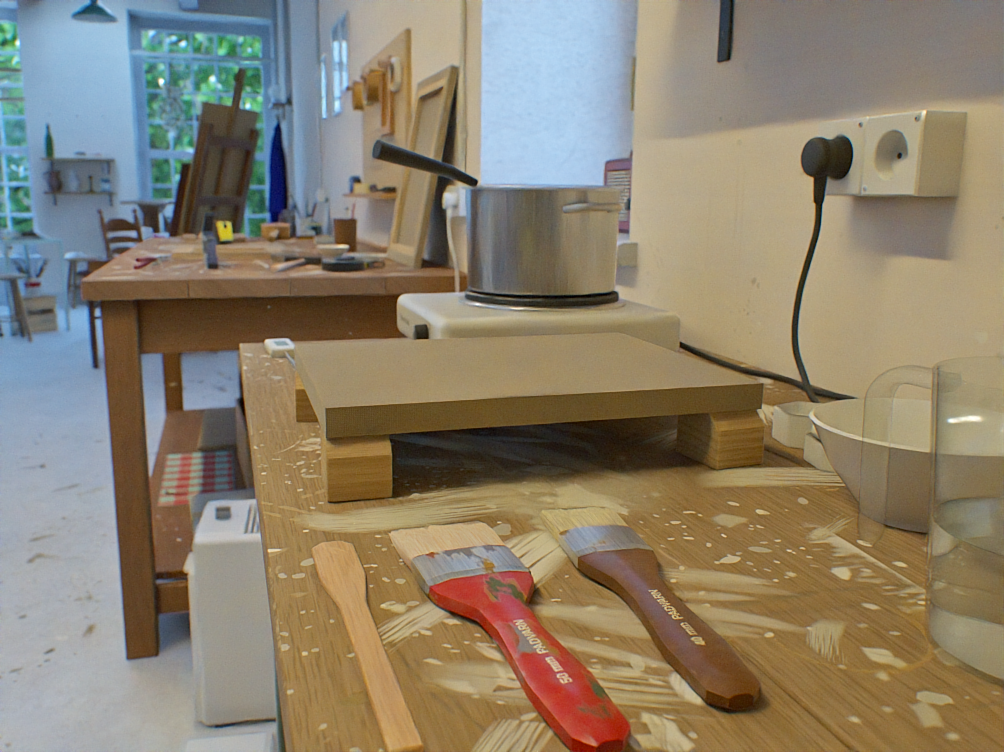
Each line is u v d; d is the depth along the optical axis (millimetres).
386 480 550
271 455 641
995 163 690
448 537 459
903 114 722
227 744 1719
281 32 8154
